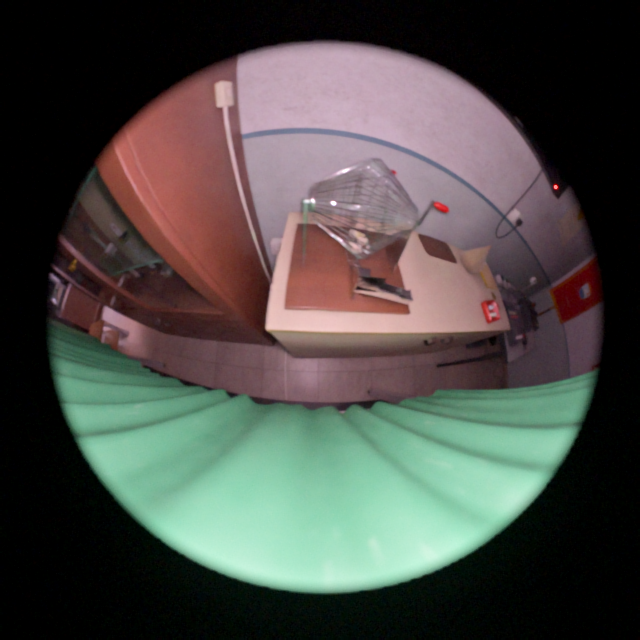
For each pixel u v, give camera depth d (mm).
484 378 1168
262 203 450
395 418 259
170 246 158
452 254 540
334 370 1093
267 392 986
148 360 703
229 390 948
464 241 532
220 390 338
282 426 195
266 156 280
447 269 495
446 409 233
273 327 348
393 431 169
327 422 256
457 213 404
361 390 1059
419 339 496
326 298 364
